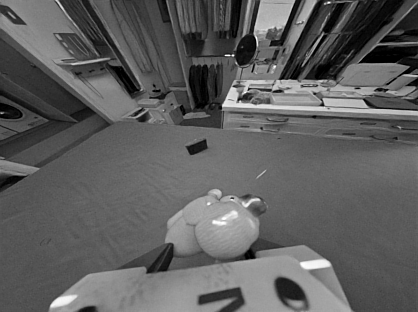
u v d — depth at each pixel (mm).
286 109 609
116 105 1458
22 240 316
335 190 381
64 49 952
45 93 2204
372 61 1472
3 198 409
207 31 1604
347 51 1354
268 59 1710
